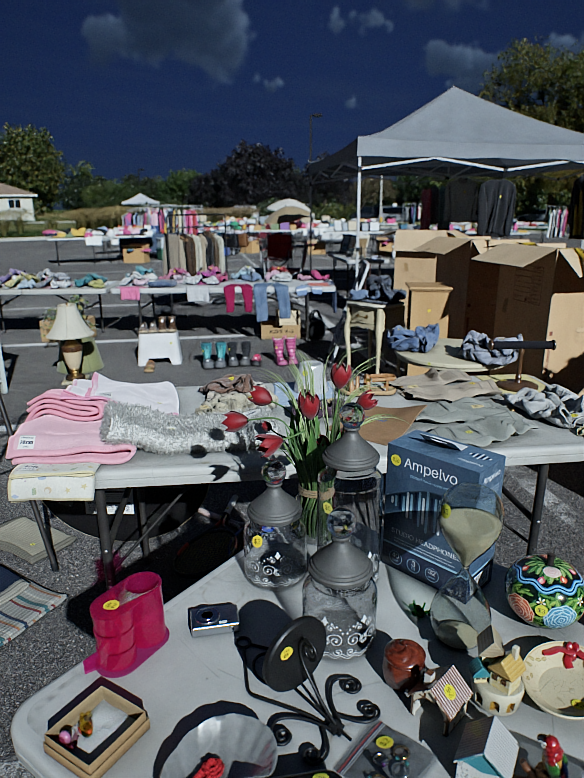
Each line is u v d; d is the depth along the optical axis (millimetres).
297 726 746
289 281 6646
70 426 1683
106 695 773
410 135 6912
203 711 769
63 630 1974
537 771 642
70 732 724
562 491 2940
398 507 1041
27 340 6536
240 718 723
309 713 766
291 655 763
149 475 1506
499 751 644
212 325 7313
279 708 774
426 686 740
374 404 1131
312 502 1154
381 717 758
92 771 663
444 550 988
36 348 6143
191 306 8801
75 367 4846
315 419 1186
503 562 2349
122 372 5191
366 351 5913
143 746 717
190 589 1024
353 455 948
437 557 1002
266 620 945
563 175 43538
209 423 1689
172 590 2189
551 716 754
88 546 2480
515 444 1651
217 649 881
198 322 7519
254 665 838
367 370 5208
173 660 859
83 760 686
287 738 728
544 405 1846
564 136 7284
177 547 2473
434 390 2062
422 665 791
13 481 1449
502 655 755
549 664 830
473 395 1988
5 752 1513
